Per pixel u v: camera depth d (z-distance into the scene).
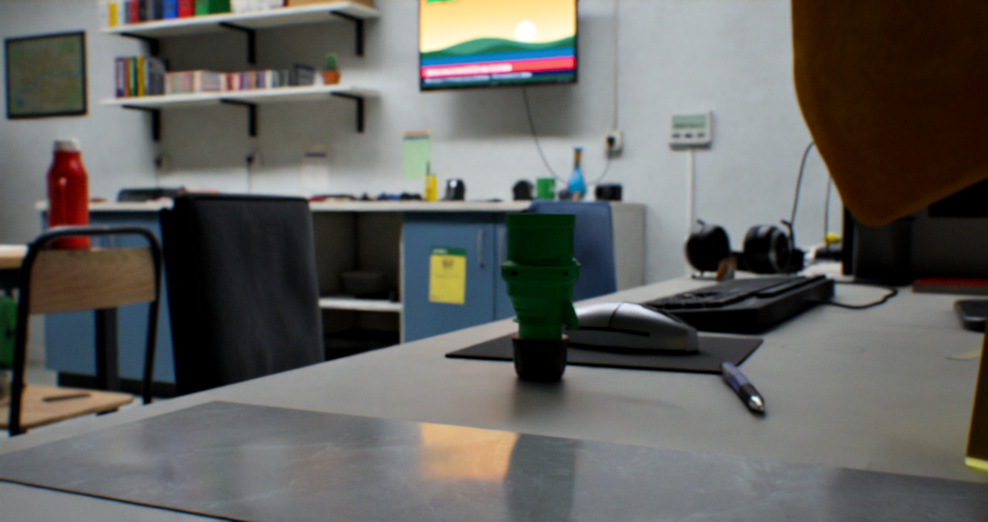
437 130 4.414
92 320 4.571
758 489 0.387
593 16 4.071
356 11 4.369
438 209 3.727
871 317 1.012
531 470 0.415
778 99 3.769
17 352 1.847
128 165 5.227
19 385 1.857
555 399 0.575
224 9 4.694
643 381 0.635
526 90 4.218
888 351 0.769
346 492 0.383
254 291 1.458
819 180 3.719
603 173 4.087
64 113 5.389
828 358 0.733
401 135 4.496
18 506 0.367
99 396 2.177
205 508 0.362
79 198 2.664
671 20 3.931
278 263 1.557
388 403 0.563
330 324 4.407
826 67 0.235
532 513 0.356
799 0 0.249
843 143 0.239
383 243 4.518
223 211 1.387
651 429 0.496
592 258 2.706
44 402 2.109
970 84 0.209
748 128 3.823
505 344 0.787
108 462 0.428
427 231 3.778
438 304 3.773
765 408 0.549
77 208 2.661
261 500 0.372
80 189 2.666
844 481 0.398
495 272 3.662
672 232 3.974
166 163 5.086
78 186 2.661
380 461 0.430
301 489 0.387
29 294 1.844
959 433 0.487
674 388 0.610
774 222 3.799
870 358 0.733
